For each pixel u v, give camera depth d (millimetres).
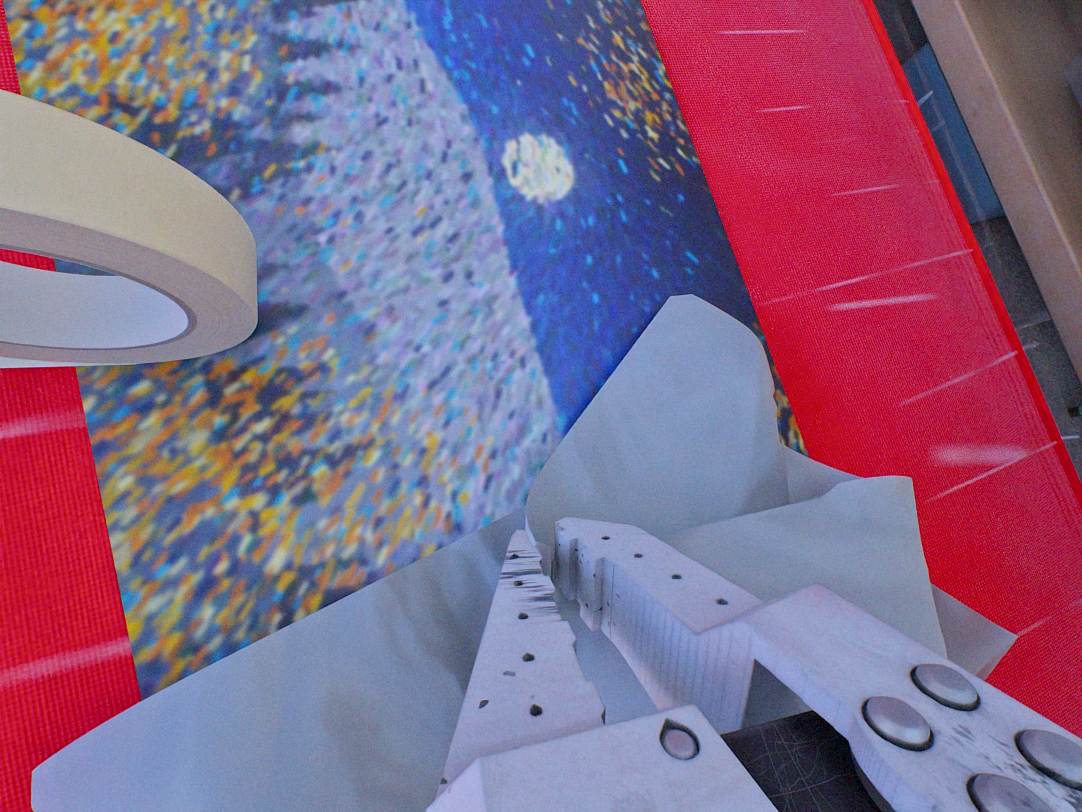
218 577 131
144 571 127
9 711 117
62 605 123
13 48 143
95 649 123
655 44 211
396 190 167
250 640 131
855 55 250
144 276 92
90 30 150
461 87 181
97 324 123
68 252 82
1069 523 226
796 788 55
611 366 175
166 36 156
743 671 70
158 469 133
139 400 135
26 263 136
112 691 123
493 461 157
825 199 224
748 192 212
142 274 92
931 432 213
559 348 171
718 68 222
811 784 55
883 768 50
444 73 181
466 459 155
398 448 150
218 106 156
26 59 144
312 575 137
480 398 160
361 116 168
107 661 124
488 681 73
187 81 155
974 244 243
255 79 161
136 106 149
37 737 117
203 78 157
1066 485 230
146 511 130
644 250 189
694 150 206
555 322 173
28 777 116
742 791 51
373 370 153
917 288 229
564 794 51
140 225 83
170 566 129
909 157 246
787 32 239
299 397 146
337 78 169
